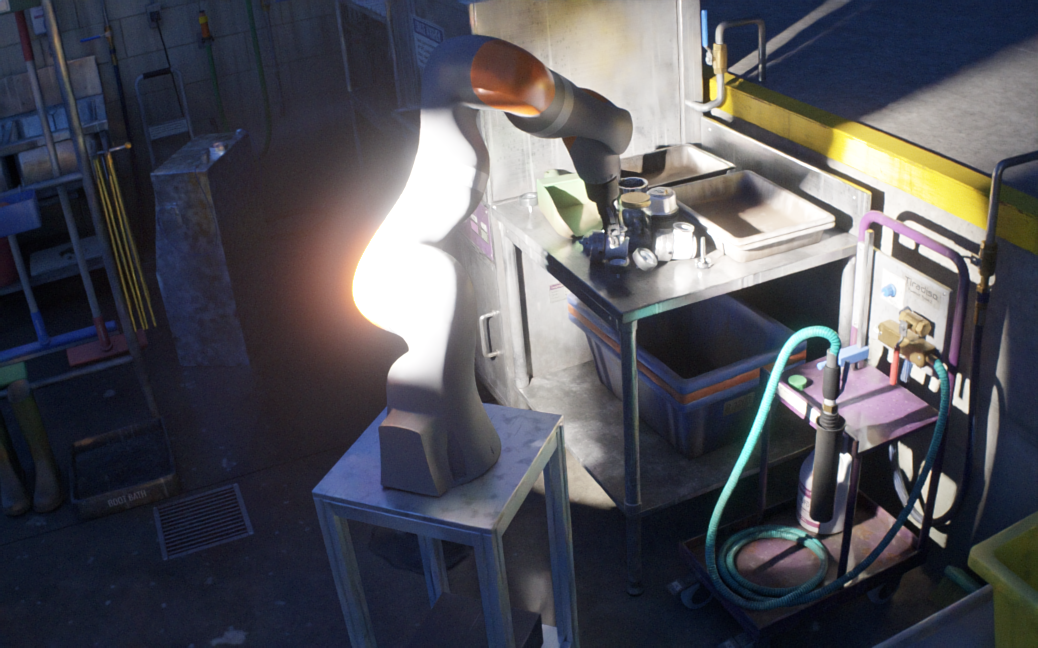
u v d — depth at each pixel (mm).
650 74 2926
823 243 2479
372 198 5272
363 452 2040
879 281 2320
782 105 2767
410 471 1882
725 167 2815
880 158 2424
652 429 2866
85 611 2769
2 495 3229
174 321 3924
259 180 5307
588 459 2770
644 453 2770
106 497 3147
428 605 2722
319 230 5160
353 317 4271
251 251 4007
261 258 4111
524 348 3080
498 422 2095
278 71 5051
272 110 5178
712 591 2459
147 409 3586
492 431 1986
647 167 2974
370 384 3780
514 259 2924
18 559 2993
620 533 2919
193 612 2750
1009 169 2252
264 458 3407
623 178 2682
